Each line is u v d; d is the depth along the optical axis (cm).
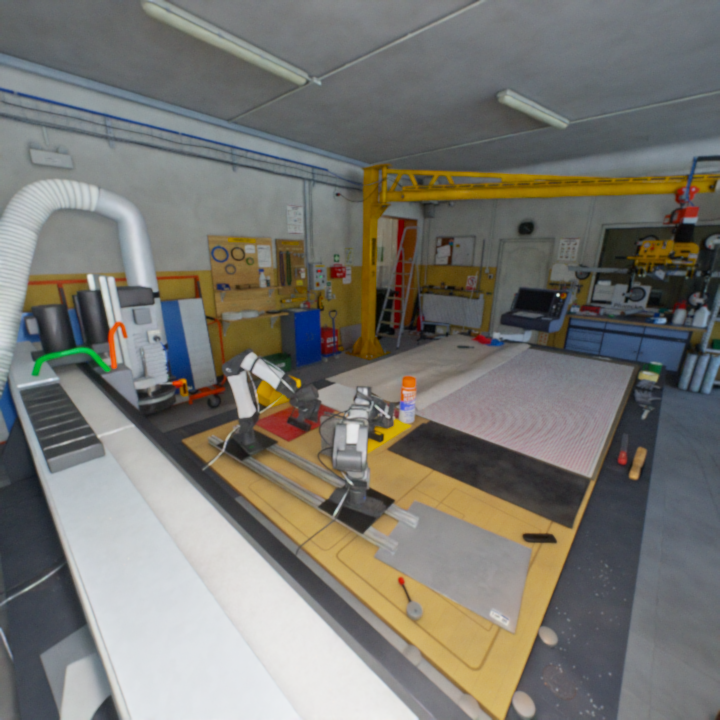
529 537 110.2
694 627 168.3
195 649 33.1
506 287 680.3
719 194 460.7
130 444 70.3
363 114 384.3
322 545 107.7
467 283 719.3
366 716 29.4
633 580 98.9
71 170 321.3
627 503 129.7
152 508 52.9
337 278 602.4
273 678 32.0
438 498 129.1
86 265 343.9
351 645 34.0
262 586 40.7
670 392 461.0
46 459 58.0
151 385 127.0
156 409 131.7
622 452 159.6
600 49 258.4
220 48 247.3
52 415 73.1
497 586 94.7
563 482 138.1
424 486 135.7
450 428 180.6
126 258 129.6
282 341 539.6
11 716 133.2
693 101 342.4
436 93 332.1
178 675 31.1
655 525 232.0
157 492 56.4
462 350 328.9
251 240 466.9
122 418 81.2
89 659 77.7
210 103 360.7
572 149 500.9
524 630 84.0
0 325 101.4
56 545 108.2
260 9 220.3
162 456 66.3
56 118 307.0
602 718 69.2
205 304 440.3
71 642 81.3
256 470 142.1
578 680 75.4
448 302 747.6
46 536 111.5
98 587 39.1
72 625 85.2
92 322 115.9
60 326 109.2
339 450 93.9
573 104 352.5
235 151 428.3
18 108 288.0
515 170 611.9
